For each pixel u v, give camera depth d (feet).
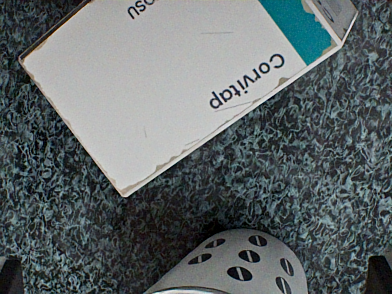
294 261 1.062
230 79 0.809
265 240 1.059
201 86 0.819
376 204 1.037
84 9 0.826
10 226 1.194
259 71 0.799
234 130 1.057
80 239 1.169
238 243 1.026
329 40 0.771
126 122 0.853
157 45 0.817
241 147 1.061
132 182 0.873
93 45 0.835
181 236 1.125
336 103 1.010
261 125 1.045
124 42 0.826
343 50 0.987
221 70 0.808
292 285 0.987
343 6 0.897
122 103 0.847
